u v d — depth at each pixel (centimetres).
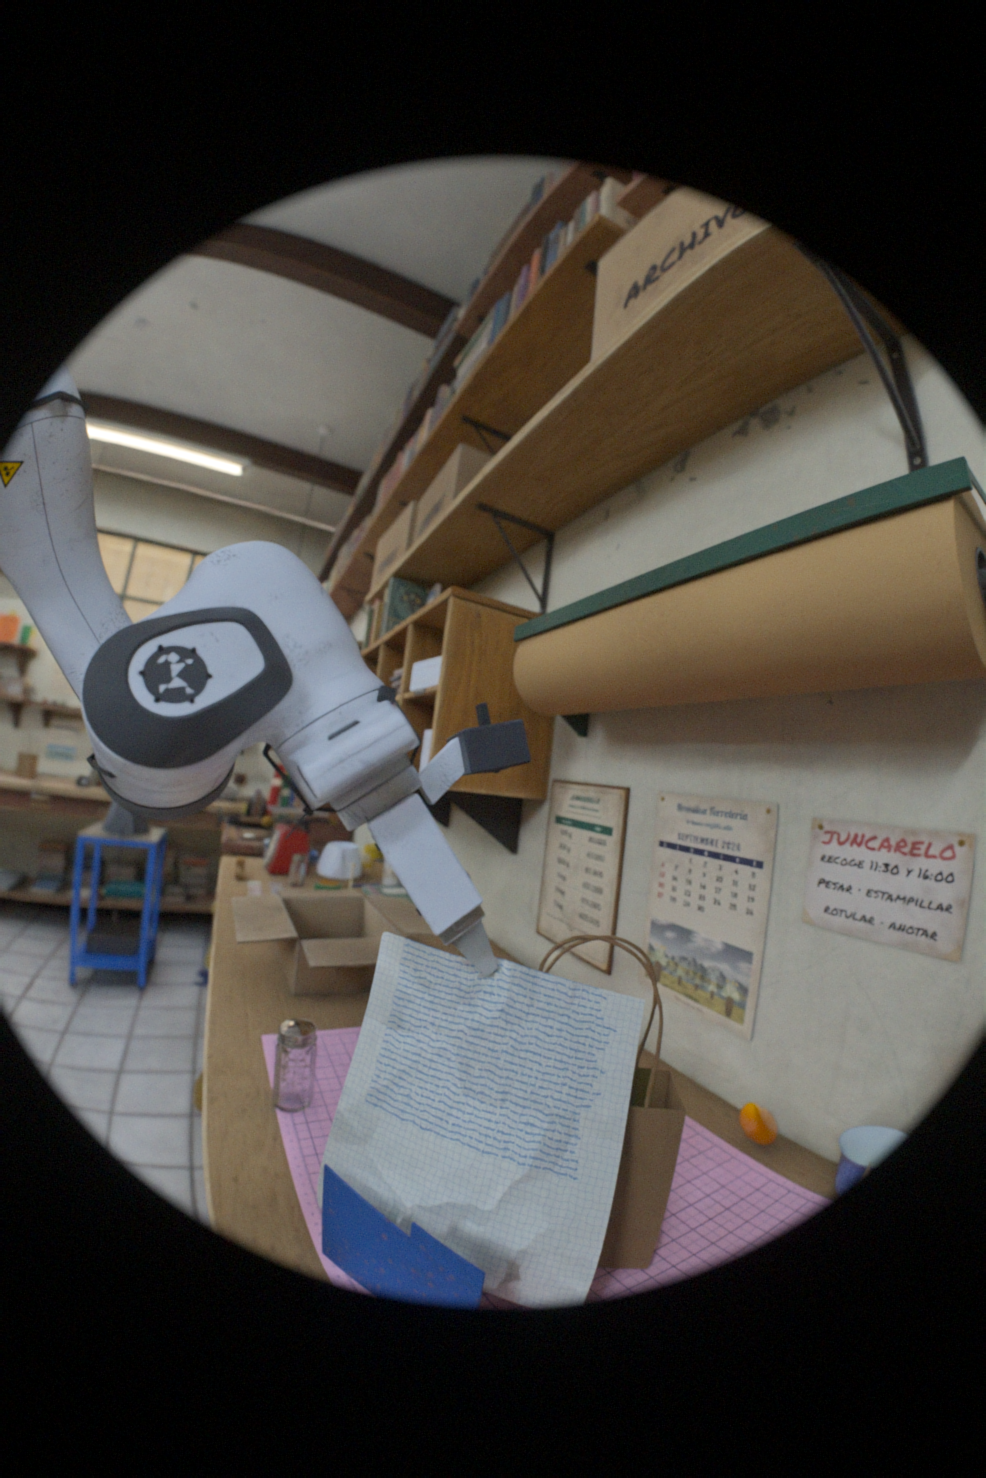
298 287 182.2
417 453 156.5
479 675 99.3
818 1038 51.4
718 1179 44.0
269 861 152.6
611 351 65.0
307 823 210.8
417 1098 34.0
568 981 35.8
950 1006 40.3
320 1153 43.1
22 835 300.9
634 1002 35.5
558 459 91.5
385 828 30.4
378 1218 28.0
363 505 264.3
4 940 231.5
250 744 32.0
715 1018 63.4
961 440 44.6
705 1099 59.5
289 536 396.1
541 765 106.1
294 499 367.9
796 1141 50.2
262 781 383.3
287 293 185.2
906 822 47.8
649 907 77.1
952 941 41.5
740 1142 50.5
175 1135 136.7
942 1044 39.8
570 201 98.9
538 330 103.5
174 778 26.1
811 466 62.4
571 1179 30.0
